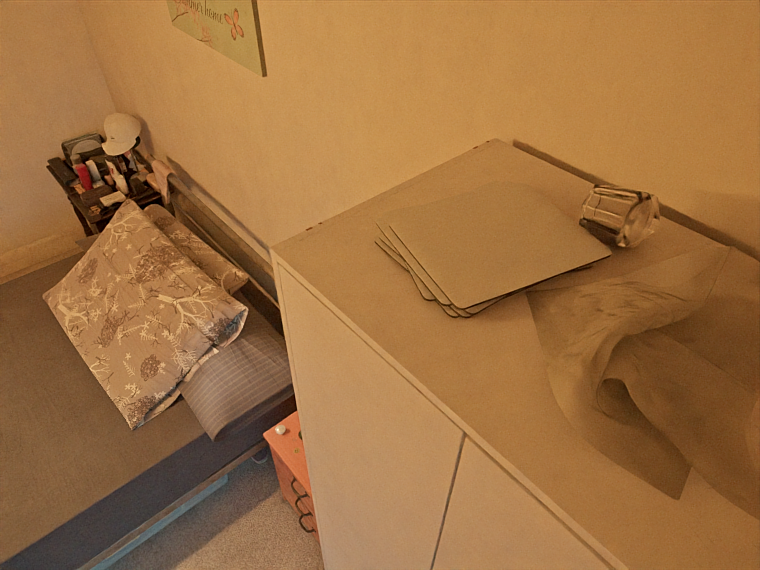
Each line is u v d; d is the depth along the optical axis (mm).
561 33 830
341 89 1343
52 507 1716
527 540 553
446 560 773
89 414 1969
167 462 1868
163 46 2145
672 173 796
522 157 933
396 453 731
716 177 752
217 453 2038
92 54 2977
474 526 641
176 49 2055
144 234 2297
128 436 1903
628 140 825
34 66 2828
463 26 966
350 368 719
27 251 3307
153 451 1859
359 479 929
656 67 746
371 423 753
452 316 647
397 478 775
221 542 2136
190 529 2173
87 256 2366
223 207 2495
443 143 1146
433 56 1055
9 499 1735
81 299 2238
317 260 726
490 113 1009
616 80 797
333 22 1247
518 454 515
